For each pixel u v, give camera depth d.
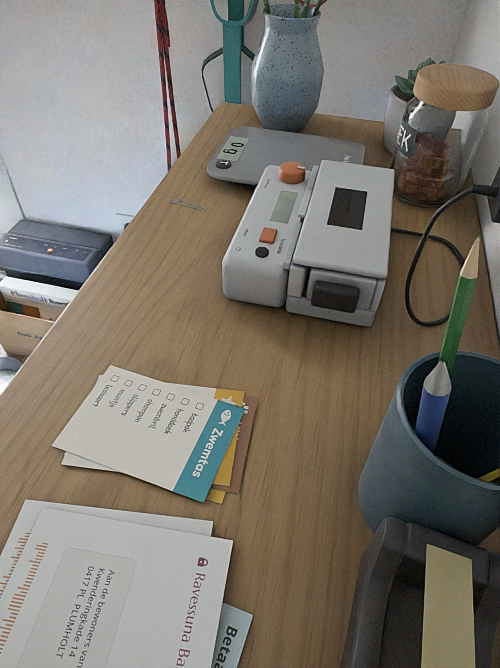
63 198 1.344
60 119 1.165
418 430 0.202
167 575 0.242
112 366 0.339
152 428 0.305
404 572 0.217
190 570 0.244
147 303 0.388
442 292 0.407
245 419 0.312
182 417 0.311
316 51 0.553
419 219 0.484
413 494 0.214
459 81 0.425
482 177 0.515
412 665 0.204
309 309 0.370
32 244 1.304
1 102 1.172
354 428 0.311
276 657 0.223
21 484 0.279
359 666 0.194
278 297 0.370
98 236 1.348
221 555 0.249
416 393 0.251
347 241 0.357
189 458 0.291
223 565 0.246
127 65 1.030
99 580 0.240
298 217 0.399
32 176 1.314
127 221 1.335
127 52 1.011
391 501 0.233
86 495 0.275
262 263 0.356
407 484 0.214
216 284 0.407
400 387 0.216
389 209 0.389
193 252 0.437
